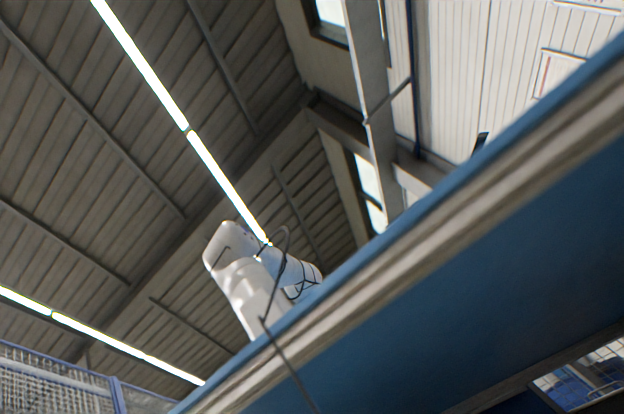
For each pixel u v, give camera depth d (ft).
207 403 1.724
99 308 17.549
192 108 11.542
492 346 2.622
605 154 1.216
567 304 2.390
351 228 18.560
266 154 12.330
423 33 6.166
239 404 1.688
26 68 9.546
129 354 21.396
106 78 10.270
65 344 18.878
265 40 10.756
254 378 1.546
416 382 2.752
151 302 17.844
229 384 1.645
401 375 2.487
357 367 2.093
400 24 6.493
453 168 7.754
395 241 1.232
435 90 6.802
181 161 12.833
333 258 20.070
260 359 1.545
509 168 1.052
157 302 18.364
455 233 1.104
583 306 2.540
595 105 0.950
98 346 17.806
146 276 16.184
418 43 6.412
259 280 1.773
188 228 14.785
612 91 0.932
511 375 3.672
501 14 4.803
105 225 13.920
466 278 1.625
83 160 11.847
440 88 6.655
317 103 11.435
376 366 2.181
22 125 10.460
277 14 10.336
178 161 12.798
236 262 1.888
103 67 10.047
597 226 1.623
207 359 24.784
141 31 9.613
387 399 2.883
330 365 1.939
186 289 18.295
